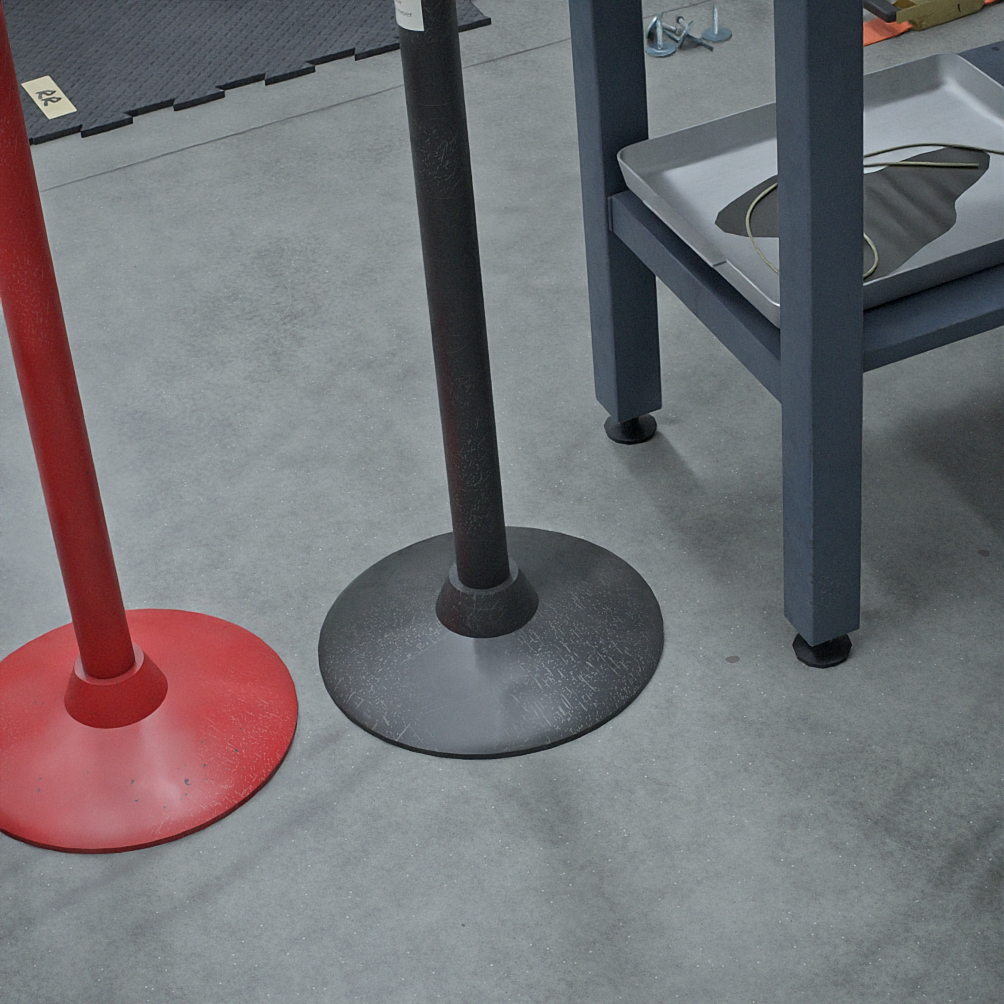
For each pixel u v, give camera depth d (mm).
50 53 3203
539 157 2916
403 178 2901
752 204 2213
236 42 3182
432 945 1976
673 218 2154
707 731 2144
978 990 1895
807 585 2135
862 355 2015
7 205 1862
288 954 1979
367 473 2464
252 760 2133
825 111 1867
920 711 2142
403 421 2527
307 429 2529
